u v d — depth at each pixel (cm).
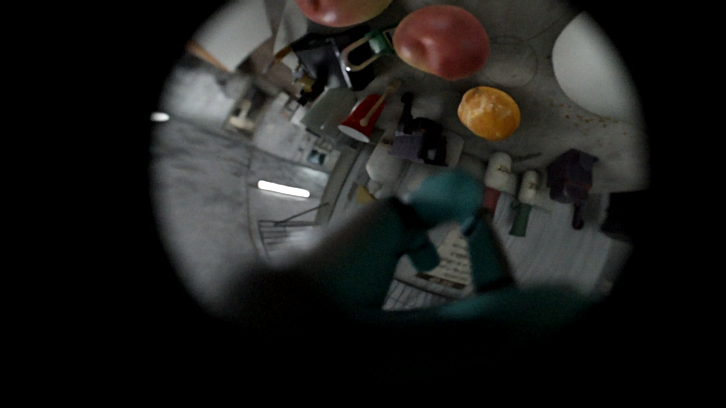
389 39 6.5
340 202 47.6
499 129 11.0
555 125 6.2
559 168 8.5
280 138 288.1
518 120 9.2
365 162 48.5
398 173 30.7
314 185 303.5
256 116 253.5
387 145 30.3
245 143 157.5
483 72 8.5
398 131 21.7
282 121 268.3
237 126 176.6
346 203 46.4
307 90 13.6
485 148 26.1
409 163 42.7
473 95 10.9
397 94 22.1
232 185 52.6
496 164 22.4
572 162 5.7
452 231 31.8
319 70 11.2
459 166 34.6
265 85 161.0
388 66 14.2
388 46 7.1
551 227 15.6
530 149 14.5
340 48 7.4
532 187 17.4
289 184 200.9
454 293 21.8
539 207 21.2
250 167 116.8
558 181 8.5
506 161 21.1
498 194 21.0
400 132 21.2
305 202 184.1
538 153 13.3
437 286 25.5
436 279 26.8
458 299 19.5
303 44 6.4
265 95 237.6
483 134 13.7
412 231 5.1
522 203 19.0
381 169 29.4
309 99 15.9
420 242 5.8
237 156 95.5
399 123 21.7
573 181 5.4
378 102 17.0
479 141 25.0
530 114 8.8
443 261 29.0
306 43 6.5
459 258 27.6
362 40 5.3
